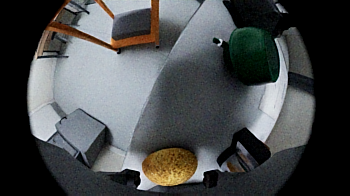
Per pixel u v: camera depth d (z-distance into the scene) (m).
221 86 0.086
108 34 0.709
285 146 0.076
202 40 0.071
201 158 0.115
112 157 0.933
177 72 0.077
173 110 0.086
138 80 0.926
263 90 0.100
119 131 1.063
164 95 0.081
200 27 0.067
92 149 0.615
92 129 0.756
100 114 0.962
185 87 0.081
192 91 0.083
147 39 0.632
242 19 0.055
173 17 0.763
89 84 0.835
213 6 0.058
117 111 0.985
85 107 0.899
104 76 0.850
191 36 0.069
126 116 1.017
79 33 0.190
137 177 0.058
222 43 0.057
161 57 0.892
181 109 0.087
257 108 0.107
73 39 0.555
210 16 0.063
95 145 0.697
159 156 0.081
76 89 0.804
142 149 0.095
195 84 0.082
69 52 0.604
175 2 0.686
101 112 0.957
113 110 0.975
